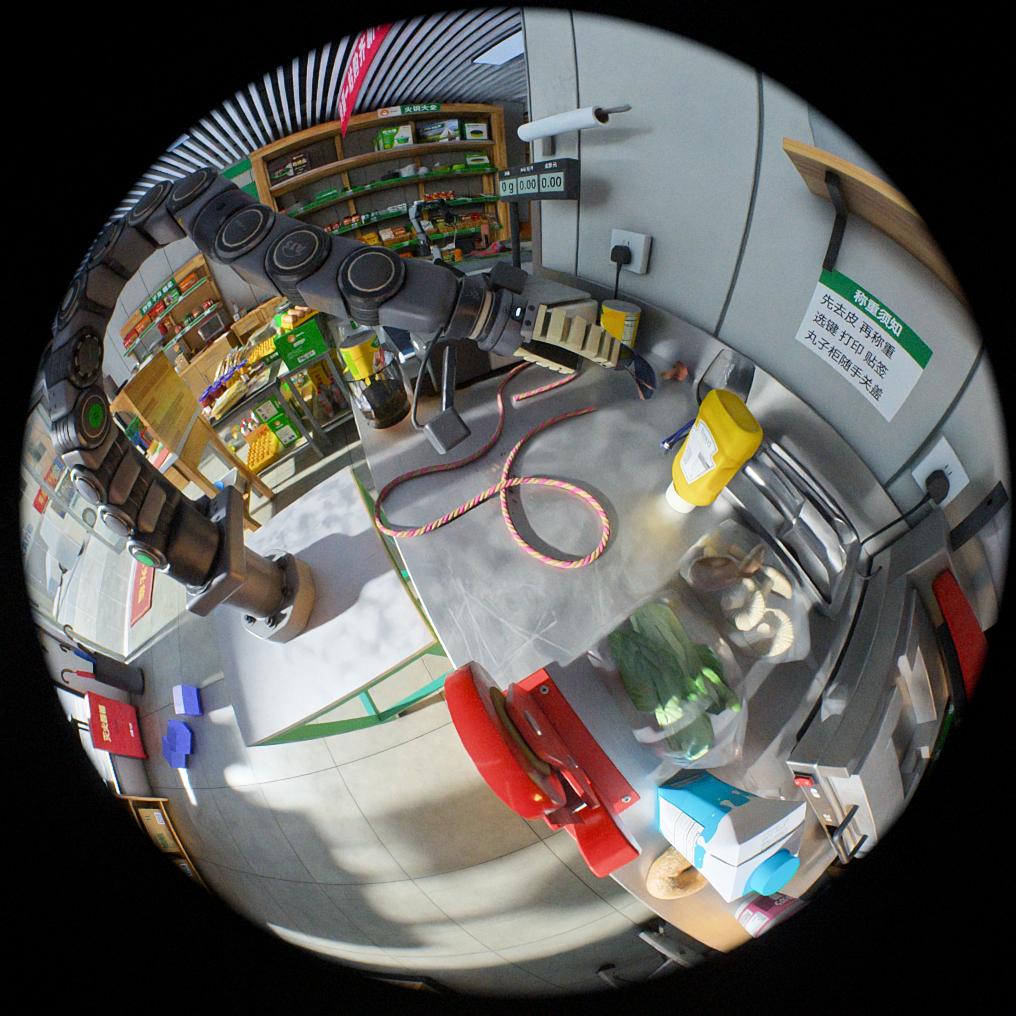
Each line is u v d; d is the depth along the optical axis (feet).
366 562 1.406
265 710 0.907
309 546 1.468
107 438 0.228
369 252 0.382
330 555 1.433
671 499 1.015
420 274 0.452
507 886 1.343
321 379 5.715
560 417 1.305
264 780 1.840
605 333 0.604
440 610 0.867
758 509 0.991
